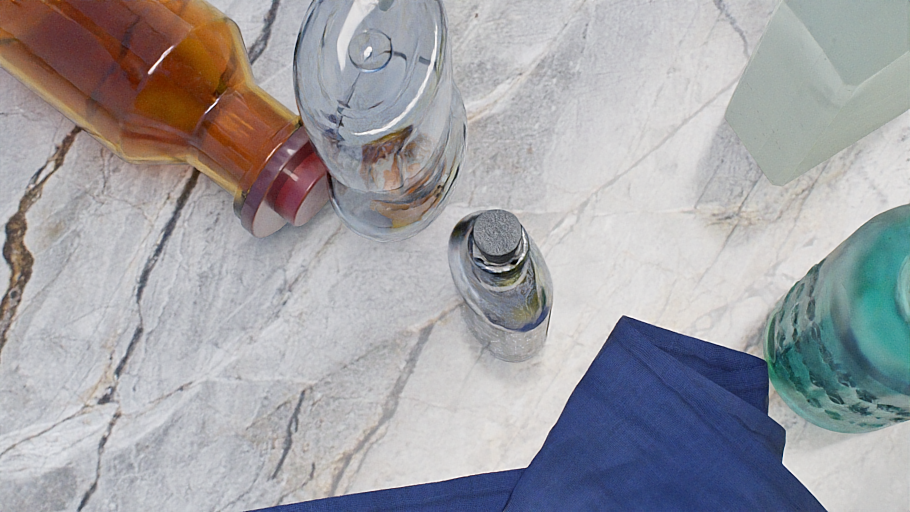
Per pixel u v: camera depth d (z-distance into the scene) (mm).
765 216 545
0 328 547
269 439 532
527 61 565
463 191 553
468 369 536
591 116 558
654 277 541
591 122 557
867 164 549
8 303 549
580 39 566
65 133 565
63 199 558
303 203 507
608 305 539
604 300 540
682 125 555
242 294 546
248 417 535
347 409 534
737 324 536
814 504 507
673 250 544
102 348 543
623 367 518
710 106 557
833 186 547
